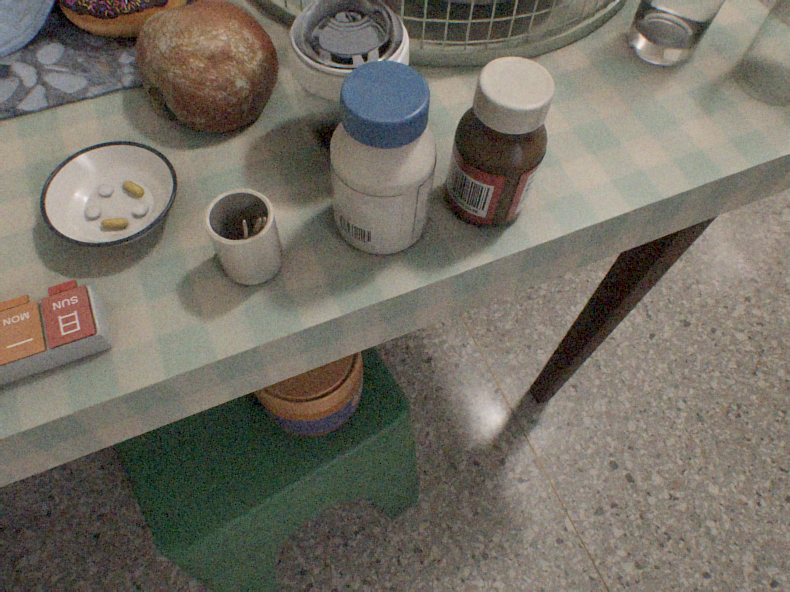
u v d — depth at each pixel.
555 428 1.111
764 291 1.272
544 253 0.413
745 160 0.442
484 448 1.087
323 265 0.385
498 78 0.326
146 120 0.438
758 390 1.163
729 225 1.352
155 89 0.424
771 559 1.015
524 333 1.202
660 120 0.459
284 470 0.606
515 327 1.208
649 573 0.998
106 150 0.397
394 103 0.300
